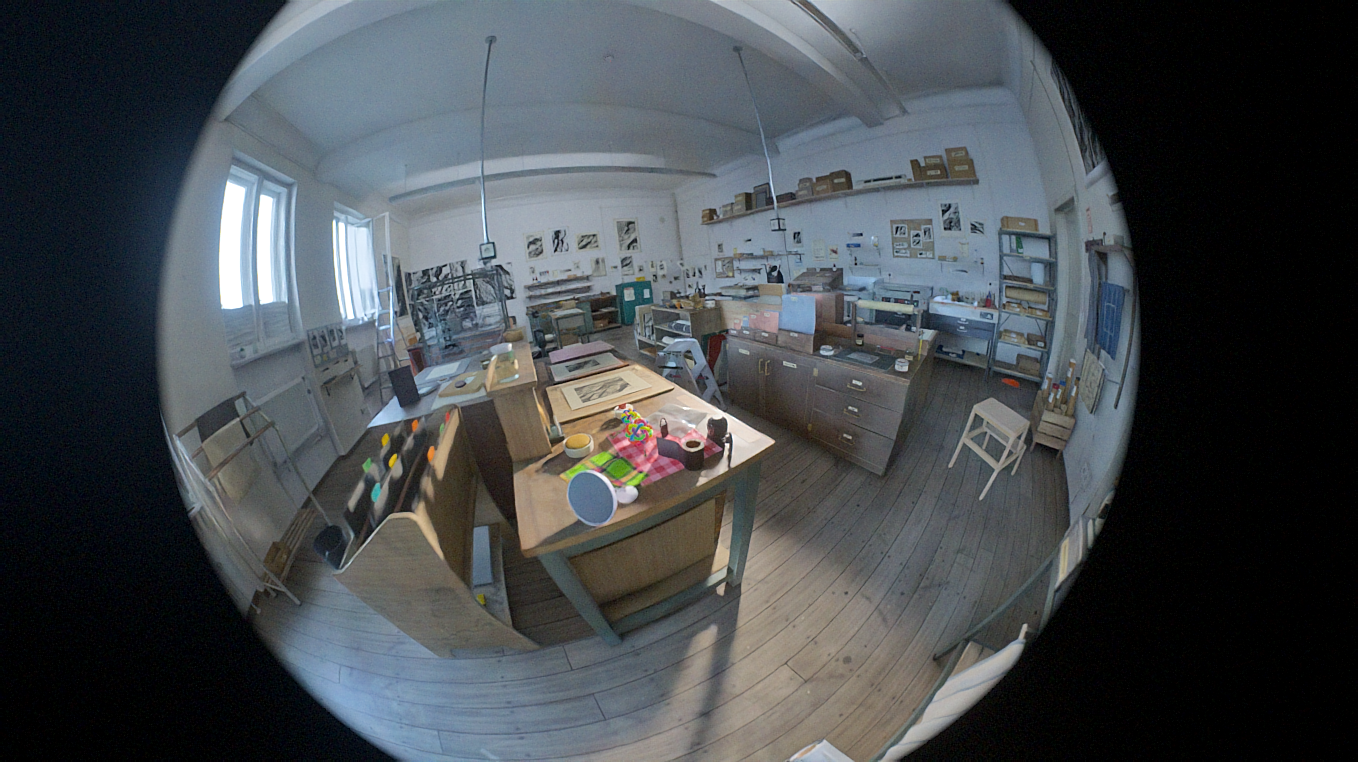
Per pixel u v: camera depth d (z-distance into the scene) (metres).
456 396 1.393
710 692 0.437
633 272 8.032
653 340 4.347
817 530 1.142
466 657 0.495
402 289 4.736
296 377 1.349
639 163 5.491
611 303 7.839
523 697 0.375
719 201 6.494
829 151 3.544
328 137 1.179
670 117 3.404
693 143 4.609
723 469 0.692
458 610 0.487
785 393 2.050
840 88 1.943
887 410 1.261
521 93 2.297
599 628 0.643
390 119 1.660
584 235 7.239
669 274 8.557
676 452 0.753
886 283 3.182
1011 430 0.592
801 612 0.708
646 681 0.522
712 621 0.788
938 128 1.688
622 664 0.608
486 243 1.705
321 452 1.504
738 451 0.756
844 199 3.654
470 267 6.073
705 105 3.183
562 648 0.671
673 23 1.507
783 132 3.944
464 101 2.047
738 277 6.620
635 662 0.618
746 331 2.374
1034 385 1.056
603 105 2.966
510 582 1.014
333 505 1.137
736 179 5.761
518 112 2.535
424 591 0.435
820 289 4.070
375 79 0.968
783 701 0.309
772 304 2.704
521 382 0.771
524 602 0.901
